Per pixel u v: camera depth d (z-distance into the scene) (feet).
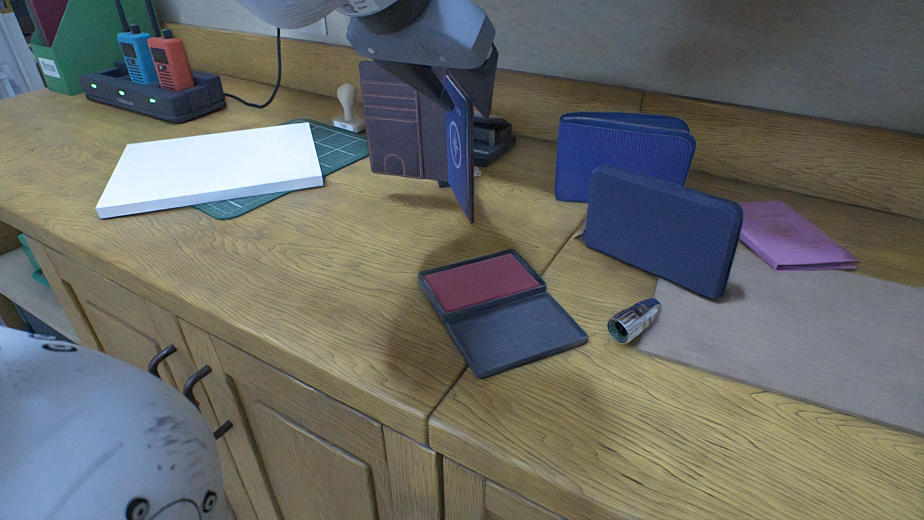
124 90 3.207
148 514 0.414
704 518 1.129
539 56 2.712
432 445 1.403
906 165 2.077
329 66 3.376
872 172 2.149
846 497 1.161
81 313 2.544
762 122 2.272
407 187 2.415
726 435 1.302
